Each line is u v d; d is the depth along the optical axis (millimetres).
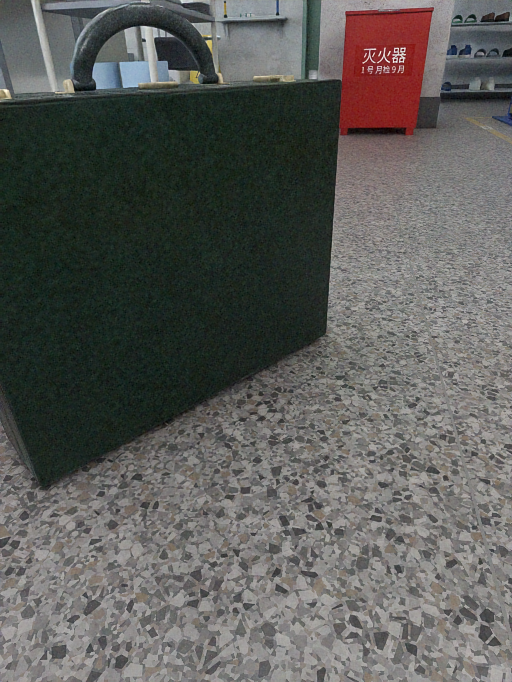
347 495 456
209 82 483
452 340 701
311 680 321
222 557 402
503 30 4391
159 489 468
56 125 351
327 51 2706
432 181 1606
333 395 593
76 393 450
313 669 326
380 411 564
